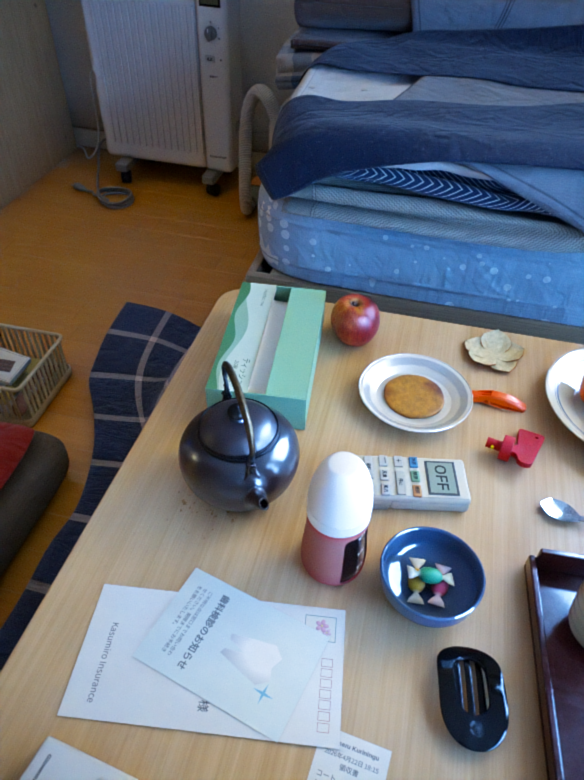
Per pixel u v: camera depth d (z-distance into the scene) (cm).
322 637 58.5
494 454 75.6
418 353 88.8
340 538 56.6
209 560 64.2
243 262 176.4
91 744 51.8
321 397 81.8
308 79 117.8
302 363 78.7
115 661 56.6
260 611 60.2
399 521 68.2
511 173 91.2
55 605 60.3
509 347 89.2
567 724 53.4
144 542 65.5
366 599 61.6
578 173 90.5
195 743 52.0
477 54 123.8
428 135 93.3
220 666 56.3
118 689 54.8
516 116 102.7
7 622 96.2
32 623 59.0
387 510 69.2
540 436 76.9
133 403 130.4
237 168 219.5
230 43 176.2
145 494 69.9
